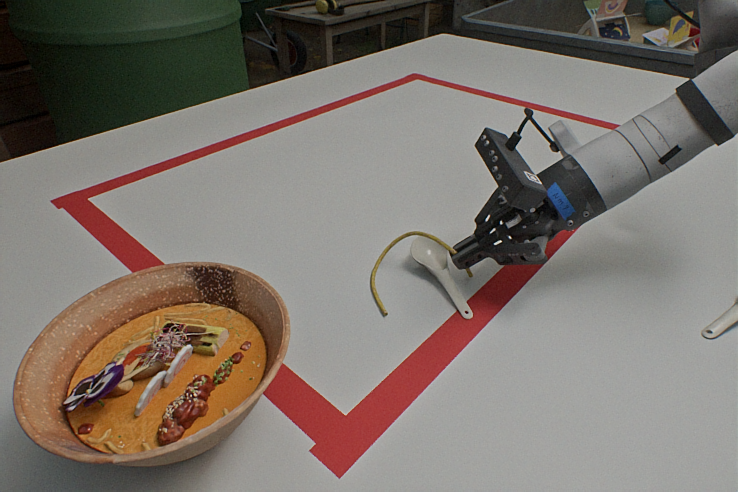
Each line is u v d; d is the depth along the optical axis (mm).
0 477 397
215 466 404
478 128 993
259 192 782
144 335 442
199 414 370
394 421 437
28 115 1568
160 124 1022
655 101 1118
